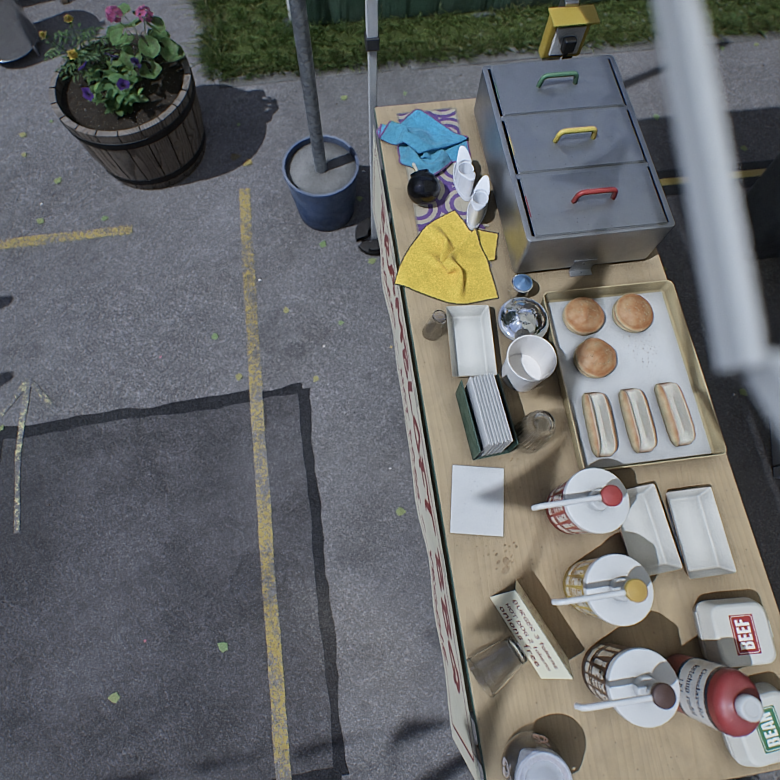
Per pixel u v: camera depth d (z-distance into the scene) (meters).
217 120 2.577
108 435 2.074
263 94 2.634
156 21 2.030
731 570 1.185
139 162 2.231
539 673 1.132
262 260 2.334
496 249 1.467
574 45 1.507
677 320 1.388
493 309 1.411
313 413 2.119
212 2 2.833
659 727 1.109
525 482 1.268
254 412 2.114
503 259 1.459
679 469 1.284
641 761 1.088
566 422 1.316
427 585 1.923
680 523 1.242
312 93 1.803
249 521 1.982
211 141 2.536
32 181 2.447
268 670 1.823
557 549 1.220
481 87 1.492
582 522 1.070
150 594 1.893
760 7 2.899
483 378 1.212
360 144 2.545
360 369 2.181
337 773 1.730
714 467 1.287
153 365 2.170
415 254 1.457
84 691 1.790
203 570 1.923
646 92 2.685
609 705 0.906
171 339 2.208
